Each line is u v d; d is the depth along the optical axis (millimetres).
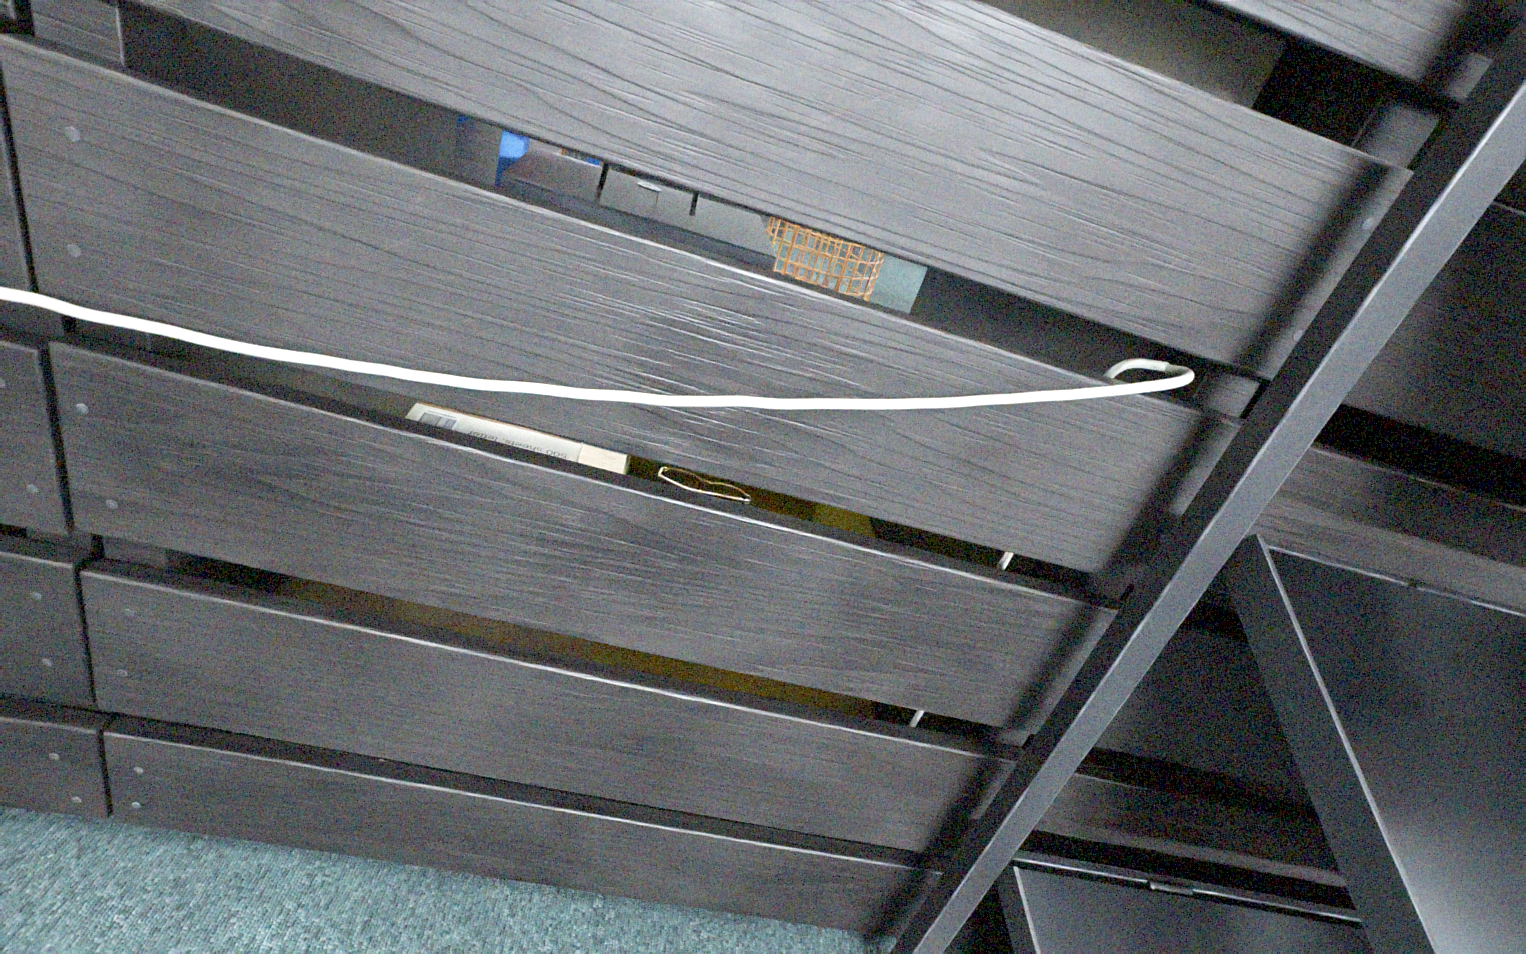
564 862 675
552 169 758
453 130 954
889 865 698
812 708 615
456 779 635
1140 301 448
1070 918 609
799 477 495
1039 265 435
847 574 535
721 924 730
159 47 407
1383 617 473
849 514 1050
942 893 638
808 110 391
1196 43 482
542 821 648
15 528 723
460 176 411
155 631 532
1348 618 465
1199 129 404
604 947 679
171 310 426
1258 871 724
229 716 573
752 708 595
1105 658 515
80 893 594
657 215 729
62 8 375
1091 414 483
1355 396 484
